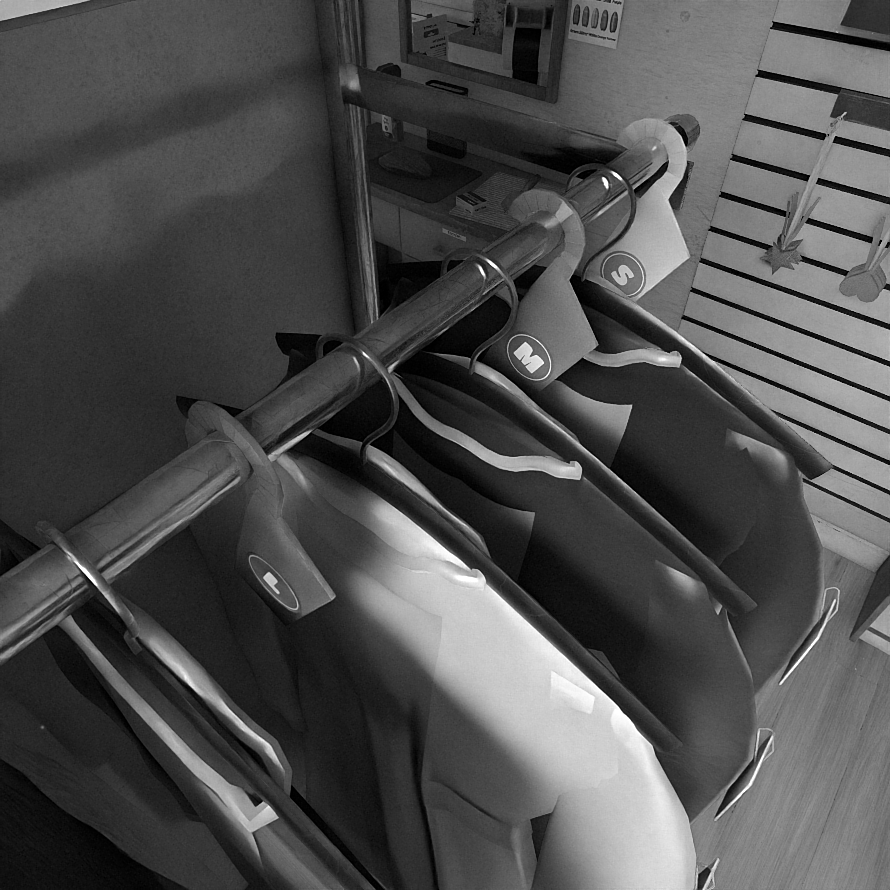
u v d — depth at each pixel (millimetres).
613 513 407
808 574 517
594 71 1869
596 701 351
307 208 746
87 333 608
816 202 1615
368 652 493
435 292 346
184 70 568
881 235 1635
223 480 269
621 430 542
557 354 467
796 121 1611
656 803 374
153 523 251
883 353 1790
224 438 273
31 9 131
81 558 230
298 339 538
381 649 472
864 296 1636
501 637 371
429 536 373
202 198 637
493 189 2094
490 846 624
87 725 850
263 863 358
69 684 792
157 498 253
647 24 1715
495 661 390
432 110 630
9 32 462
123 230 590
